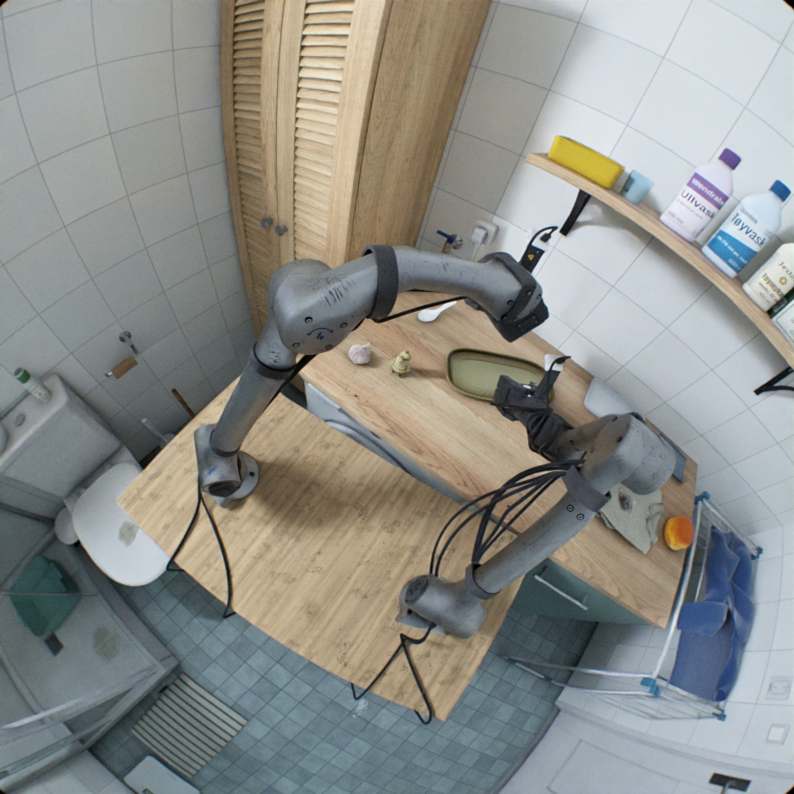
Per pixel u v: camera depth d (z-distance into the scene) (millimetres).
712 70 214
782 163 244
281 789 633
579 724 831
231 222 979
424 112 558
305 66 424
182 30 330
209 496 528
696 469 838
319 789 667
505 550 353
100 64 266
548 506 680
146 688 697
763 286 366
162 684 808
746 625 471
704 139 340
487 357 877
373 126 499
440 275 273
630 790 358
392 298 257
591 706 846
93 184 493
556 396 868
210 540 486
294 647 419
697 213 383
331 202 668
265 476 573
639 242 606
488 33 415
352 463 622
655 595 582
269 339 292
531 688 1070
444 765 810
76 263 595
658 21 199
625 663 916
